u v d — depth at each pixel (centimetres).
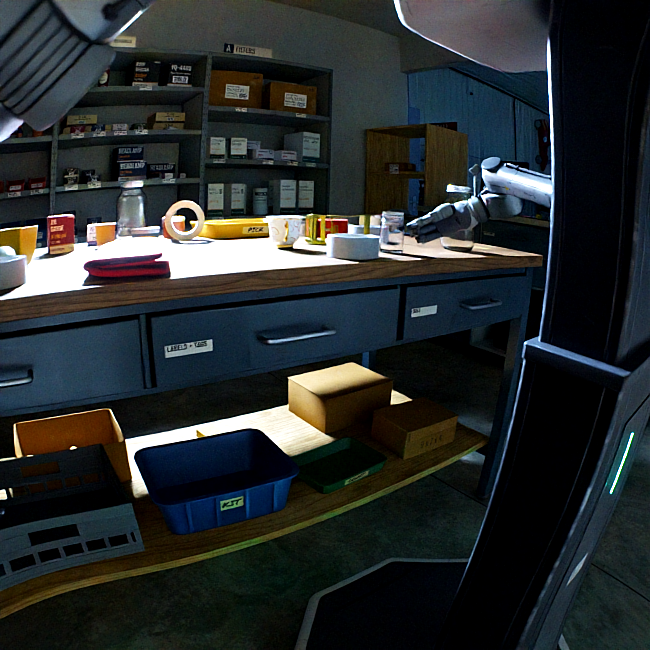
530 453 39.9
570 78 31.4
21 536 73.9
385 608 77.9
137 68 220.7
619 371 31.6
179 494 118.3
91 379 67.3
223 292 76.2
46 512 97.8
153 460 118.7
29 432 121.4
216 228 131.1
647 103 27.0
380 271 94.2
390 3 284.1
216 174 308.1
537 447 39.2
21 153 225.6
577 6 29.7
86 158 253.0
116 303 66.3
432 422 145.2
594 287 34.1
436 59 336.3
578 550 40.5
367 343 98.4
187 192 280.4
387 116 379.7
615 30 27.9
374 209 388.7
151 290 69.1
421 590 82.6
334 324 92.1
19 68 25.2
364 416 167.5
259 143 298.2
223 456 129.6
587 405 34.3
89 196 261.7
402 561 92.8
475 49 48.7
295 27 308.1
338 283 92.2
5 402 58.8
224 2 270.6
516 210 95.0
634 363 33.3
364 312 95.8
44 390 62.7
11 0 23.3
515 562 41.2
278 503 113.9
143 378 72.6
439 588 82.6
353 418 164.3
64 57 26.5
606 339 33.5
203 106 246.4
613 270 32.1
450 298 110.5
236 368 82.2
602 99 29.5
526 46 43.9
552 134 34.6
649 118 27.3
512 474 41.9
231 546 100.4
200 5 261.9
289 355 87.9
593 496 35.8
